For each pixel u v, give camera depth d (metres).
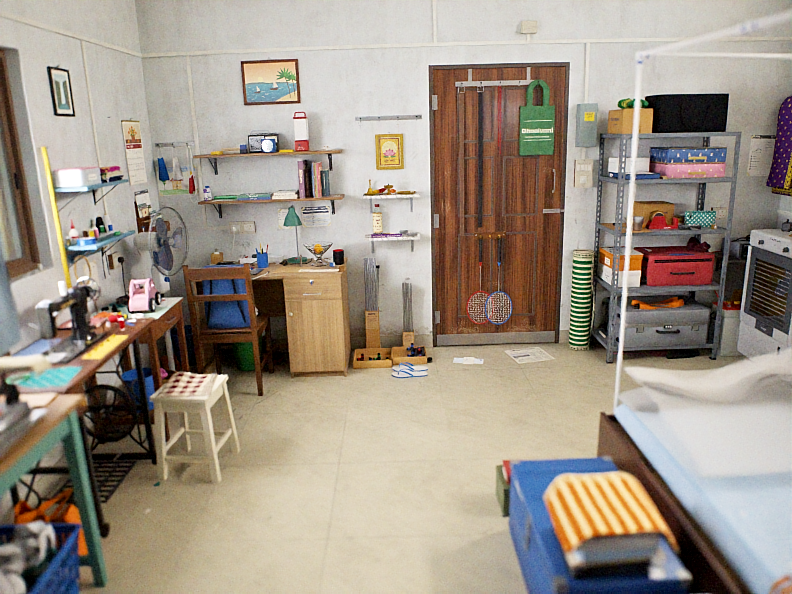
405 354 4.577
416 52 4.148
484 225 4.470
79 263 3.253
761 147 4.327
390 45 4.124
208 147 4.307
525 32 4.081
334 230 4.472
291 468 3.064
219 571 2.338
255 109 4.240
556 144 4.317
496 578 2.259
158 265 3.791
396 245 4.504
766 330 3.879
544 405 3.672
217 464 2.953
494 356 4.492
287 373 4.294
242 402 3.845
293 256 4.521
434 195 4.429
